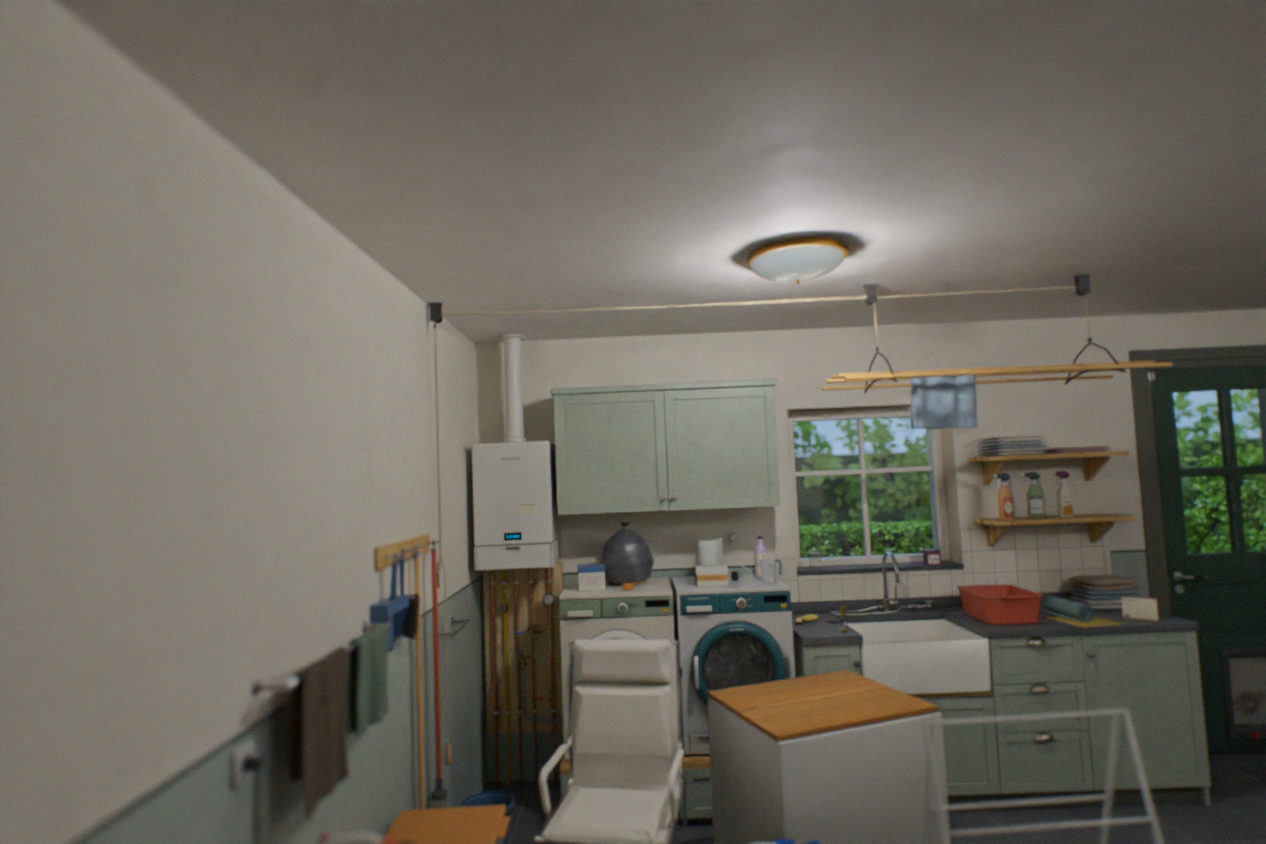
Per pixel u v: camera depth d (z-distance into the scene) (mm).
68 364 1218
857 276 3205
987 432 4311
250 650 1743
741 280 3190
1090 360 4334
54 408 1185
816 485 17790
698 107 1663
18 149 1137
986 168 2080
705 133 1792
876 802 2762
